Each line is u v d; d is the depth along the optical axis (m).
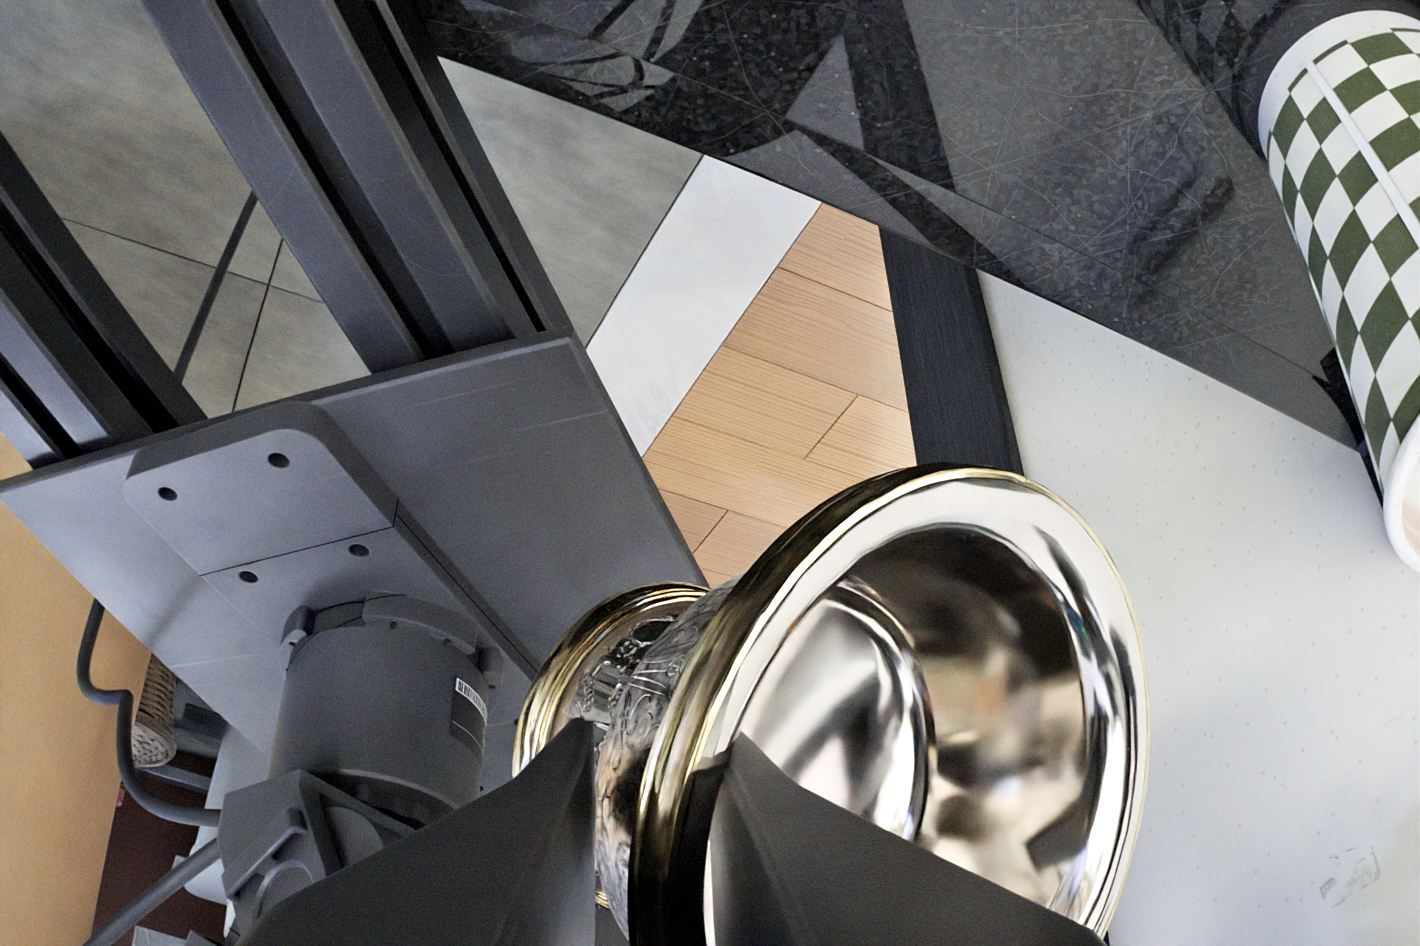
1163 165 0.306
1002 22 0.275
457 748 0.335
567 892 0.115
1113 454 0.559
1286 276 0.335
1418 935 0.324
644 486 0.328
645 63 0.283
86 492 0.325
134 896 2.152
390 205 0.263
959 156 0.305
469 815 0.110
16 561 1.438
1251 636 0.444
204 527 0.322
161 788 2.343
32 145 1.275
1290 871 0.385
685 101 0.292
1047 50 0.281
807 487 1.792
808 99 0.292
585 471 0.323
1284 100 0.272
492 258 0.291
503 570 0.355
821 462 1.752
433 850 0.100
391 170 0.256
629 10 0.272
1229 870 0.412
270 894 0.277
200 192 1.356
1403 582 0.381
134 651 1.742
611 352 1.582
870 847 0.104
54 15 1.145
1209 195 0.313
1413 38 0.250
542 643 0.384
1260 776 0.415
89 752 1.563
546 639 0.382
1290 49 0.276
